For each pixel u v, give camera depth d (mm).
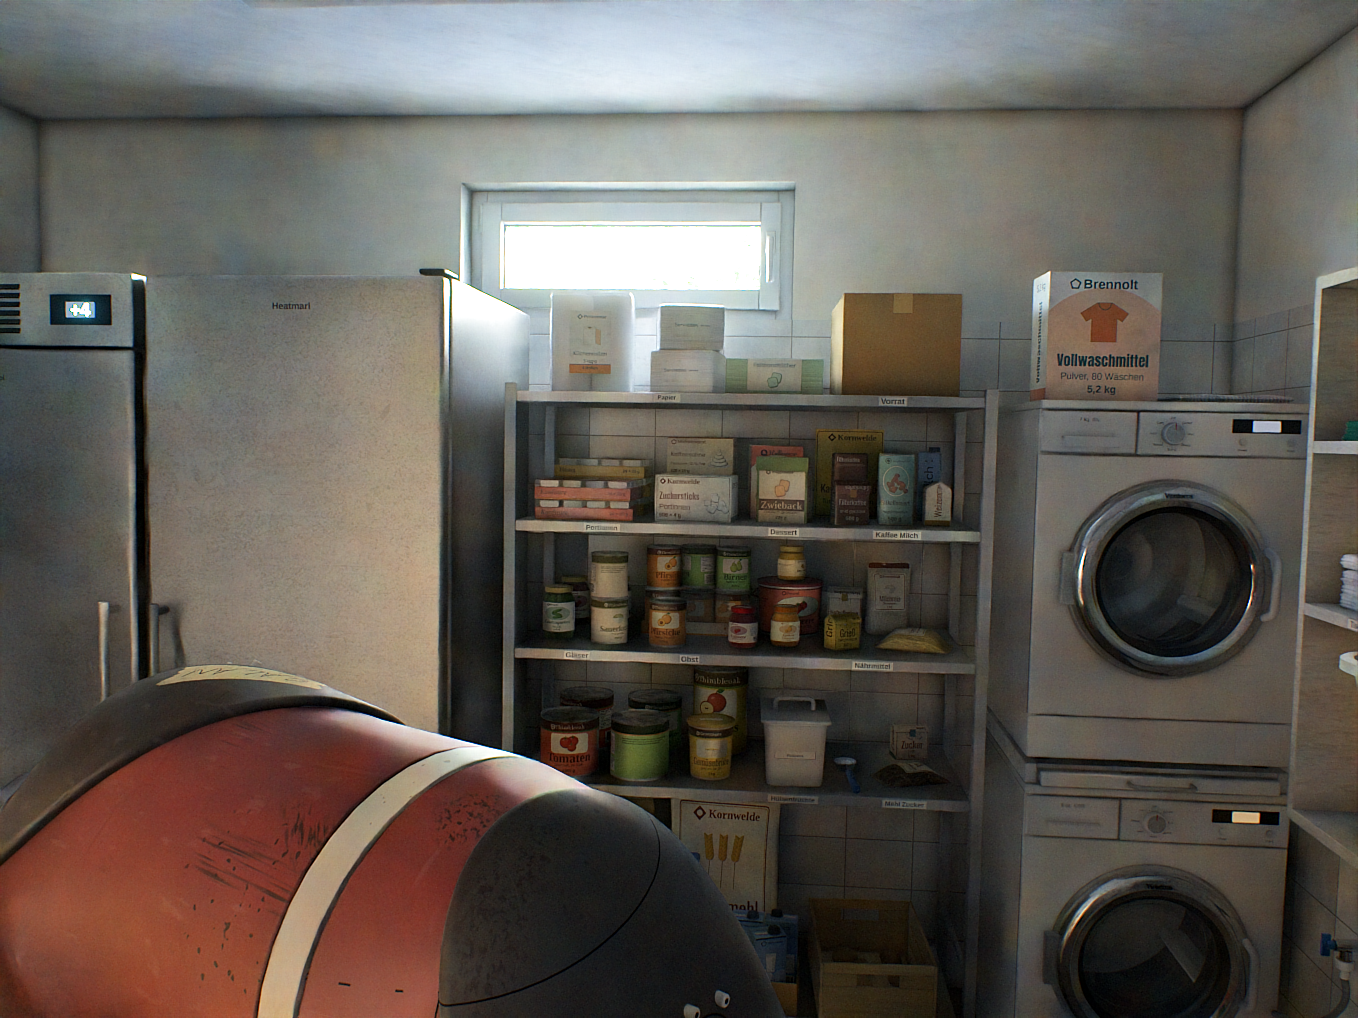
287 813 256
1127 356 2543
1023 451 2667
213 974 243
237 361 2460
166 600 2512
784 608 2861
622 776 2862
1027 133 3114
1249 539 2430
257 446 2468
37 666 2552
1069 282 2537
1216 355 3106
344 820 249
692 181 3210
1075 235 3120
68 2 2440
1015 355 3157
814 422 3222
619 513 2817
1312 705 1763
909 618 3233
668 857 246
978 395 3174
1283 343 2776
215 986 242
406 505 2445
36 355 2503
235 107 3220
